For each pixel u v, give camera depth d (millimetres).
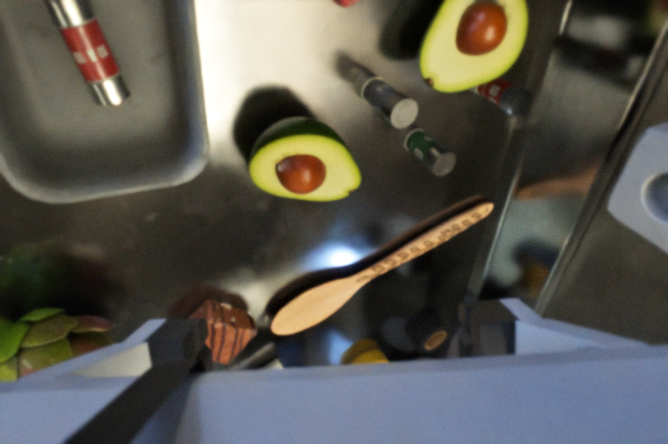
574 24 368
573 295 486
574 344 82
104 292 355
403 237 483
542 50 395
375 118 366
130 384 56
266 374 61
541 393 51
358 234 447
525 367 57
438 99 384
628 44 332
